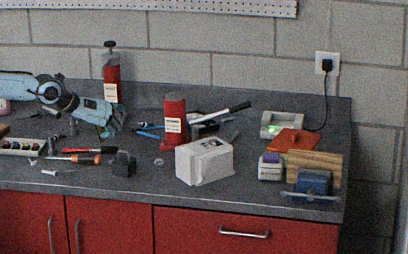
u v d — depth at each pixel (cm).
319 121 277.2
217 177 247.6
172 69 287.8
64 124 291.4
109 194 249.0
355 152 280.8
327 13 256.2
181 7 271.2
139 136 277.9
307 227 233.9
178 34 279.6
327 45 262.3
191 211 244.4
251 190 240.9
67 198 256.7
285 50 269.4
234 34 272.6
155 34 282.4
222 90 283.6
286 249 240.4
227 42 275.1
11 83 225.2
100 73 298.0
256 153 260.8
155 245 255.4
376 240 296.7
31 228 267.9
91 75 300.0
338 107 271.9
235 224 241.7
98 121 237.4
